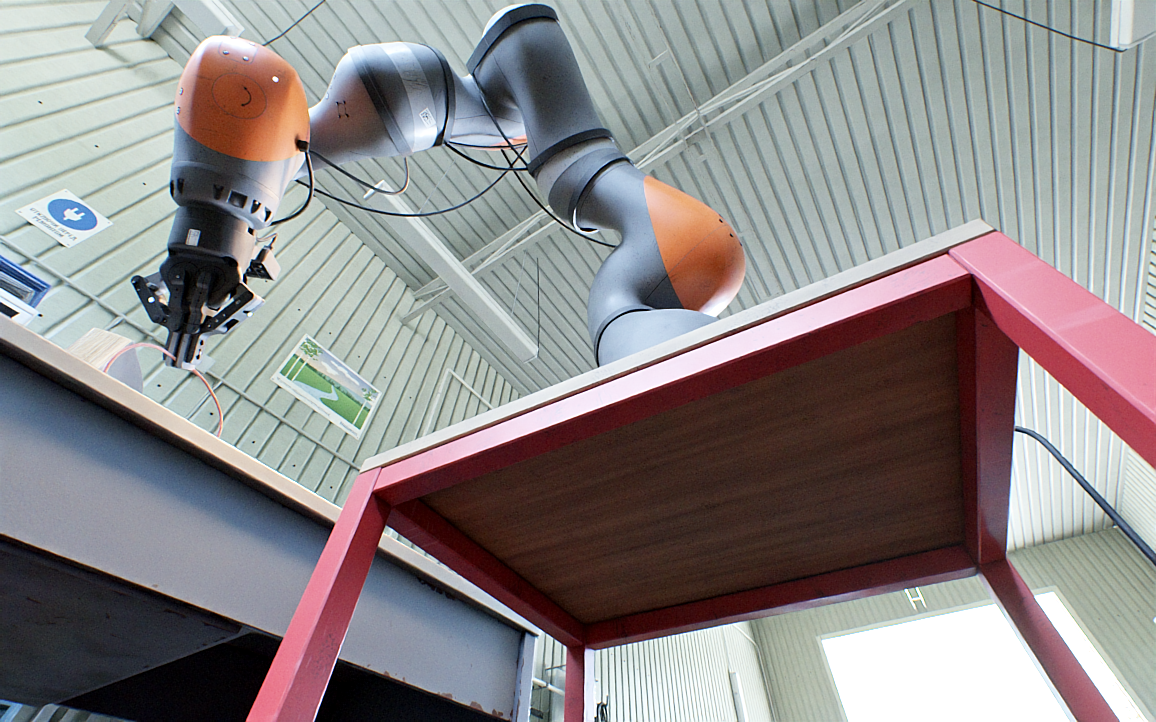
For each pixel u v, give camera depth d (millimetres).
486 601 663
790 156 3335
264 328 2718
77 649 448
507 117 764
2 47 2186
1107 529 6456
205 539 428
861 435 354
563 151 684
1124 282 3993
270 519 482
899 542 452
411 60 626
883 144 3285
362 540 337
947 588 6981
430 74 637
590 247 3798
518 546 456
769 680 7442
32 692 529
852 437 355
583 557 469
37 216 2027
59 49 2398
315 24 2848
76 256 2088
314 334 2992
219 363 2416
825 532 440
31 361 373
